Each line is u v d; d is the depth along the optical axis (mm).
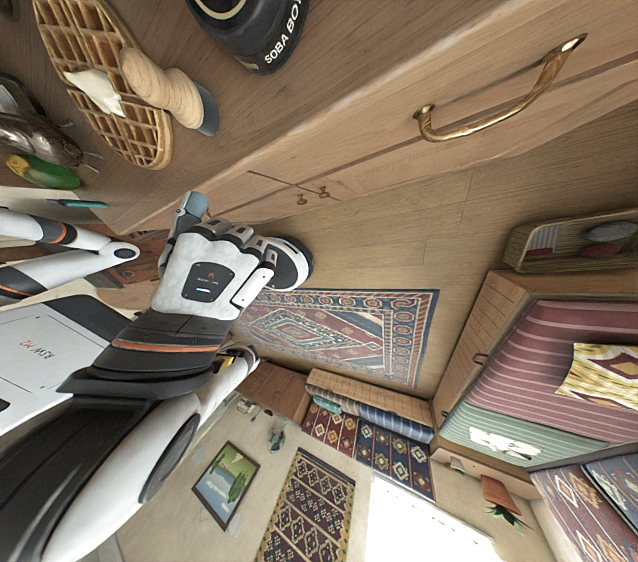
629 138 435
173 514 1656
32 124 220
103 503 57
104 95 177
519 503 1361
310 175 302
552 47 123
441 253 793
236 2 94
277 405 2193
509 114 151
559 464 945
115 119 202
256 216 668
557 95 192
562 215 567
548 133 324
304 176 301
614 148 452
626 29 120
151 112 182
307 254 995
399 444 1743
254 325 2365
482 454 1301
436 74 128
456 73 130
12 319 306
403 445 1728
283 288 1106
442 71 126
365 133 194
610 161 466
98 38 154
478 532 1263
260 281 135
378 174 388
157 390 77
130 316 2126
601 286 476
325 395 2020
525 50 121
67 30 157
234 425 2370
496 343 680
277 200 452
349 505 1505
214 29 105
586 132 452
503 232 655
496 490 1278
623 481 670
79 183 351
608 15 107
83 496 55
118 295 1995
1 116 202
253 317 2191
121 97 185
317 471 1754
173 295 105
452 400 1146
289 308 1676
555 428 789
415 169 408
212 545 1440
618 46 135
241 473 1846
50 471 57
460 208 658
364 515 1443
